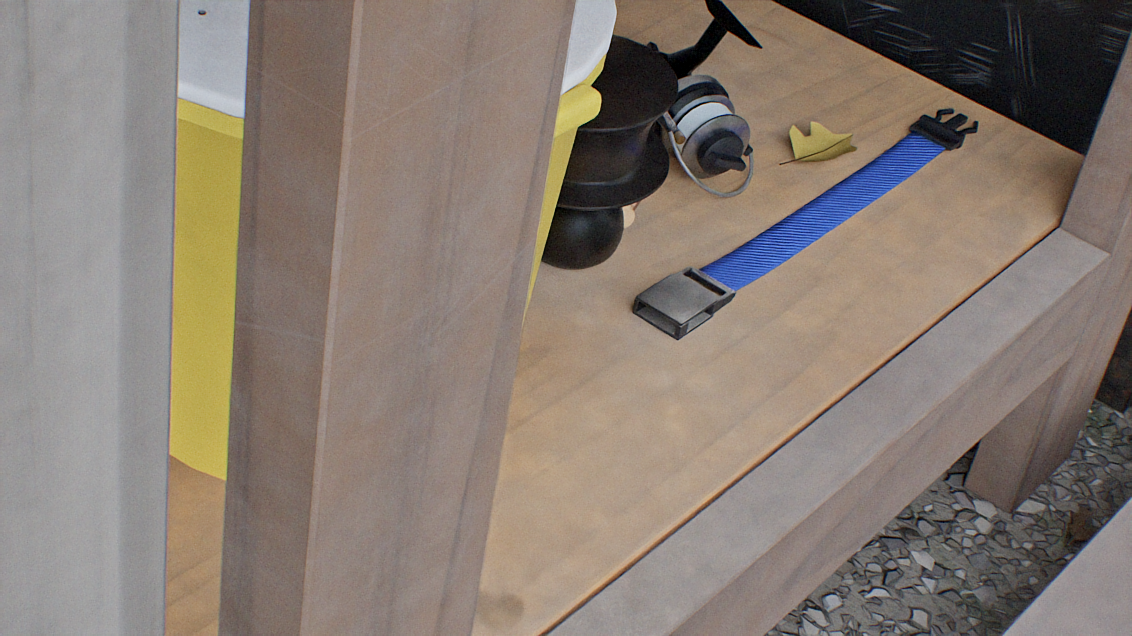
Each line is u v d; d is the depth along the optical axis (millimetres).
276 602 572
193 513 850
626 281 1040
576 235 1022
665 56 1152
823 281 1068
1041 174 1197
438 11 466
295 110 471
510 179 534
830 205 1130
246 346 527
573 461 915
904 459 996
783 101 1224
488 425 598
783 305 1044
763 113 1208
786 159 1167
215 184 755
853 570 1203
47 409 272
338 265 487
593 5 821
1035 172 1198
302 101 468
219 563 828
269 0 461
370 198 483
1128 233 1140
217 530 844
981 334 1050
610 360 982
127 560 306
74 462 283
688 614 846
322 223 482
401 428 555
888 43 1377
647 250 1067
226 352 815
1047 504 1282
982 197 1165
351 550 567
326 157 471
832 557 980
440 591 630
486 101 504
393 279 511
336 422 524
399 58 463
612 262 1053
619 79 978
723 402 968
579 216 1021
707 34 1129
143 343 282
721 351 1002
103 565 301
